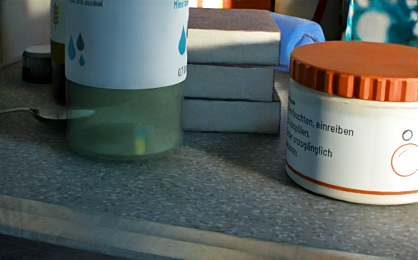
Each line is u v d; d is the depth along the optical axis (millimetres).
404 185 464
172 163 528
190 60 579
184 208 457
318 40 756
